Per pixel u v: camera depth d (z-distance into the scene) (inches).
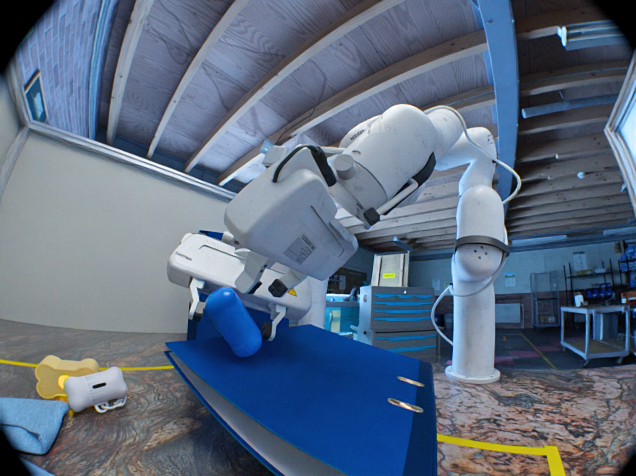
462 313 16.82
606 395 6.69
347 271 256.15
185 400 10.44
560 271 195.80
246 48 54.66
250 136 99.71
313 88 72.23
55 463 2.64
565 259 193.47
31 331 11.30
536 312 183.34
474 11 35.52
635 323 106.50
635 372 7.09
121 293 22.39
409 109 7.88
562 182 99.73
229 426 5.95
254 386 7.26
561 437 5.43
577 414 6.47
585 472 2.95
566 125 56.38
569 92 47.60
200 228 32.16
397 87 68.75
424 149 8.23
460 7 35.95
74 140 16.91
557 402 8.41
